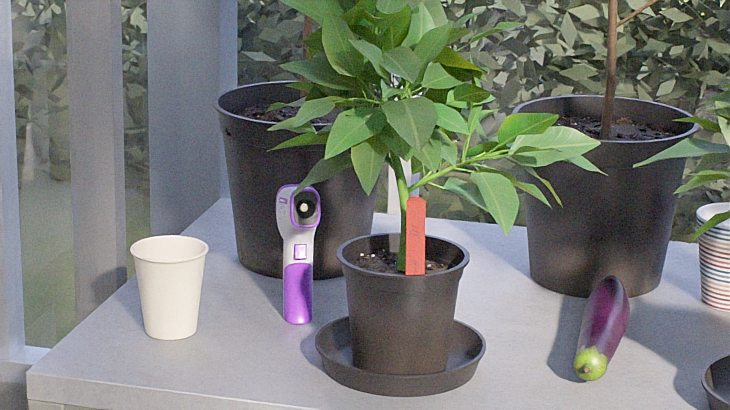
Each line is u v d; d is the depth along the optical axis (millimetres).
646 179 1766
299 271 1716
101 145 1852
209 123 2124
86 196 1875
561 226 1800
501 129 1529
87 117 1846
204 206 2160
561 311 1783
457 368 1558
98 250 1892
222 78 2113
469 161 1547
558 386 1590
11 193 2366
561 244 1809
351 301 1584
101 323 1719
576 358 1574
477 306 1792
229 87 2145
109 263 1893
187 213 2169
